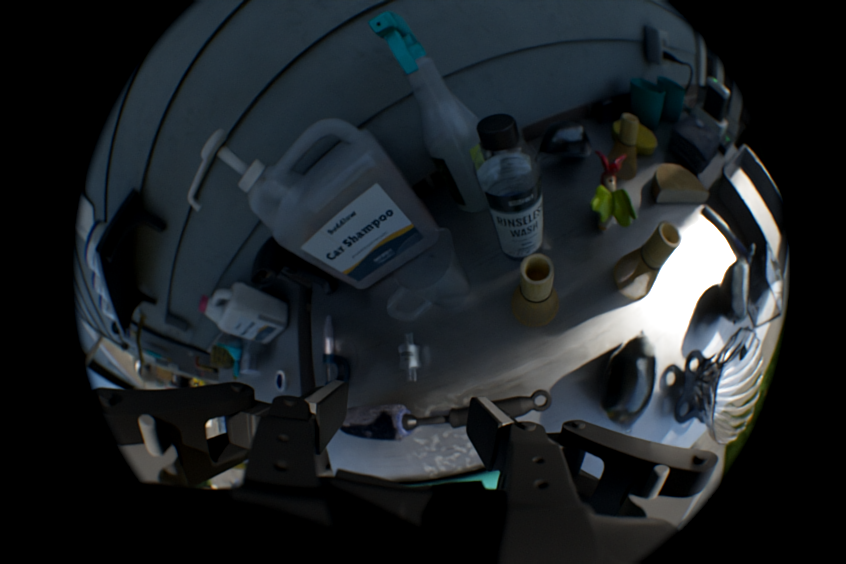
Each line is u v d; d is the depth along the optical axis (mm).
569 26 148
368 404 284
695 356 97
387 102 253
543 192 302
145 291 259
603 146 279
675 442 75
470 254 316
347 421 233
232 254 357
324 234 252
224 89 127
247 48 99
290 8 80
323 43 151
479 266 302
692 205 158
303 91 198
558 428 171
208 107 131
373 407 242
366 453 247
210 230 291
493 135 131
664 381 125
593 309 208
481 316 271
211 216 272
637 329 170
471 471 186
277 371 415
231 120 170
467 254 319
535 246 242
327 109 233
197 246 297
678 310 144
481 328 264
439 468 202
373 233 283
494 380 229
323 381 339
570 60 216
